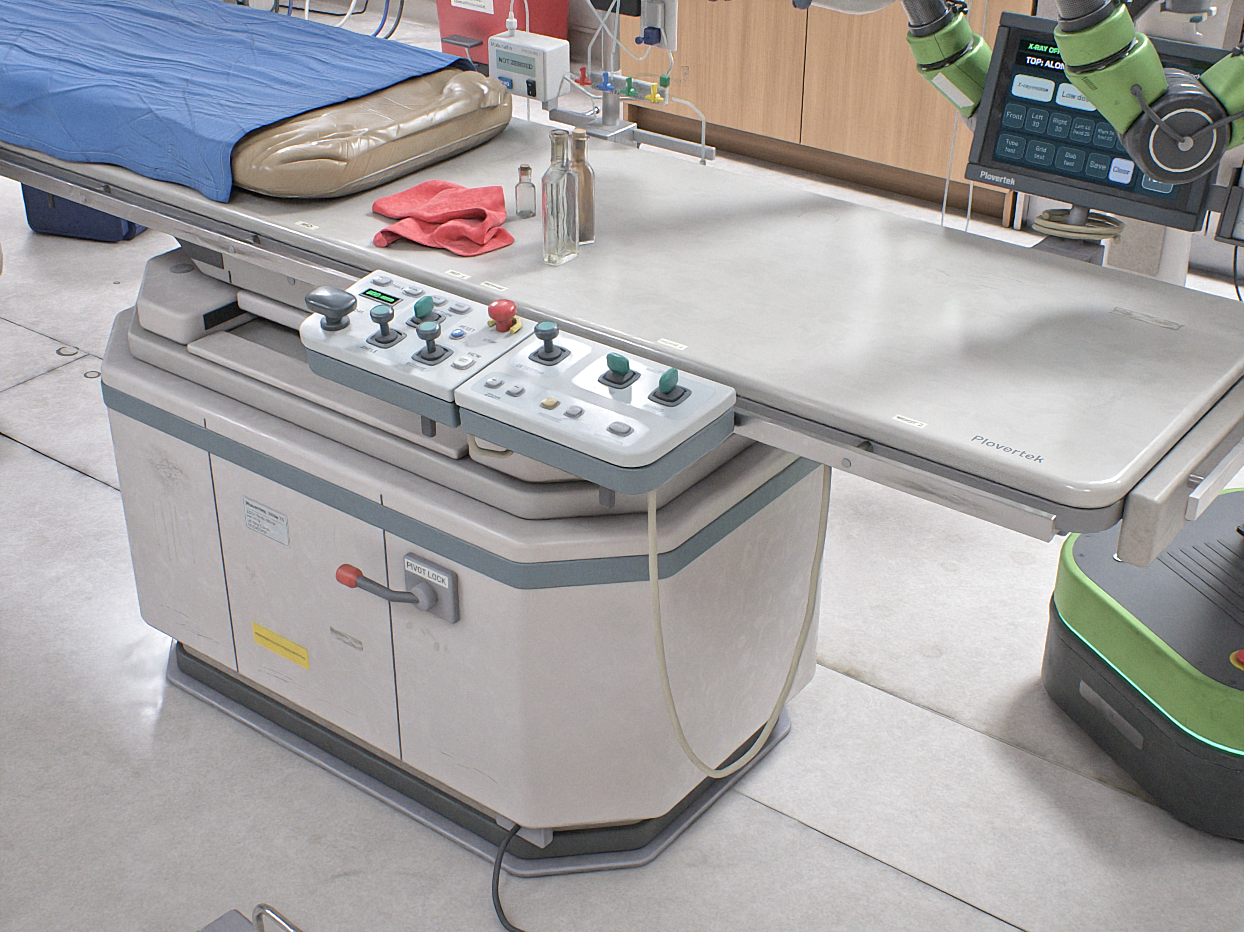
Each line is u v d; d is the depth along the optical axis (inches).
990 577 111.90
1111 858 88.81
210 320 90.31
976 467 62.28
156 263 95.09
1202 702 85.72
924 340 70.36
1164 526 61.94
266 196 84.69
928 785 93.82
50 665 103.22
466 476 78.91
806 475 86.42
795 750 96.42
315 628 88.95
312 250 80.79
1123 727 91.92
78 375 137.32
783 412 67.12
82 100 88.96
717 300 73.82
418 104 88.13
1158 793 90.15
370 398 83.96
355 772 93.96
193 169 84.77
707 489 80.28
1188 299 74.03
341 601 86.51
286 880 87.22
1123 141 71.16
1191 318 72.32
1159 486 61.55
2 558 113.62
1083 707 95.19
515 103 199.36
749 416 66.21
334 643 88.41
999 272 76.57
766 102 176.03
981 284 75.40
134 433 92.30
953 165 165.59
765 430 65.97
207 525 91.44
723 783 93.23
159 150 85.97
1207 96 68.55
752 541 83.96
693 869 87.99
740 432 66.80
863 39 166.21
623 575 77.69
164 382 89.85
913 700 100.39
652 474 63.38
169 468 91.53
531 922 84.68
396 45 96.09
